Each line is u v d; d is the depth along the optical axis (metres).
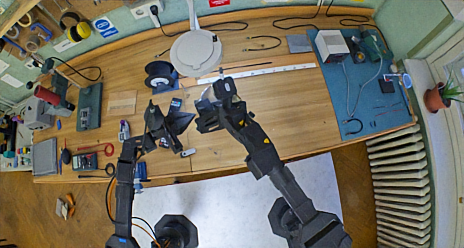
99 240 1.497
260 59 0.903
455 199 0.578
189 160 0.818
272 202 0.784
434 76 0.767
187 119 0.559
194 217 0.786
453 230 0.523
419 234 0.734
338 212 0.747
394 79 0.851
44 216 1.560
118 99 0.908
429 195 0.770
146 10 0.781
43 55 0.828
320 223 0.360
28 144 1.013
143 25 0.923
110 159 0.837
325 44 0.819
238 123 0.470
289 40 0.930
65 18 0.652
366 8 0.919
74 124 0.899
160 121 0.447
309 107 0.845
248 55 0.927
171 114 0.544
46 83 1.002
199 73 0.544
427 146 0.855
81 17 0.694
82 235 1.508
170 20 0.939
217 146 0.826
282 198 0.778
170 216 0.782
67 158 0.814
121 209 0.414
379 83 0.846
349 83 0.859
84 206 1.595
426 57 0.799
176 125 0.538
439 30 0.527
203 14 0.947
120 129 0.842
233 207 0.789
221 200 0.800
